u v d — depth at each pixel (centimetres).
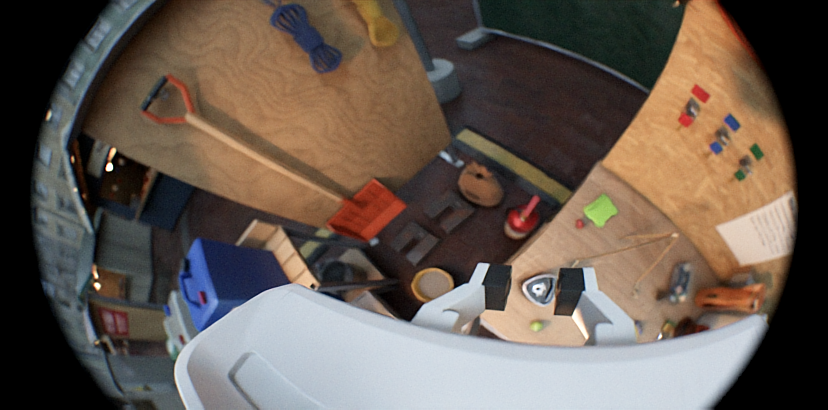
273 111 55.7
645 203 43.1
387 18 53.1
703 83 10.4
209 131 41.3
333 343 5.4
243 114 49.5
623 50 97.2
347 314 6.6
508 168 146.4
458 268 137.2
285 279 75.8
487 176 115.9
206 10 19.8
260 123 55.4
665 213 39.0
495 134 162.6
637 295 36.2
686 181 26.9
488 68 191.1
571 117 147.6
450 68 163.3
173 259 275.2
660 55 69.3
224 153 52.7
